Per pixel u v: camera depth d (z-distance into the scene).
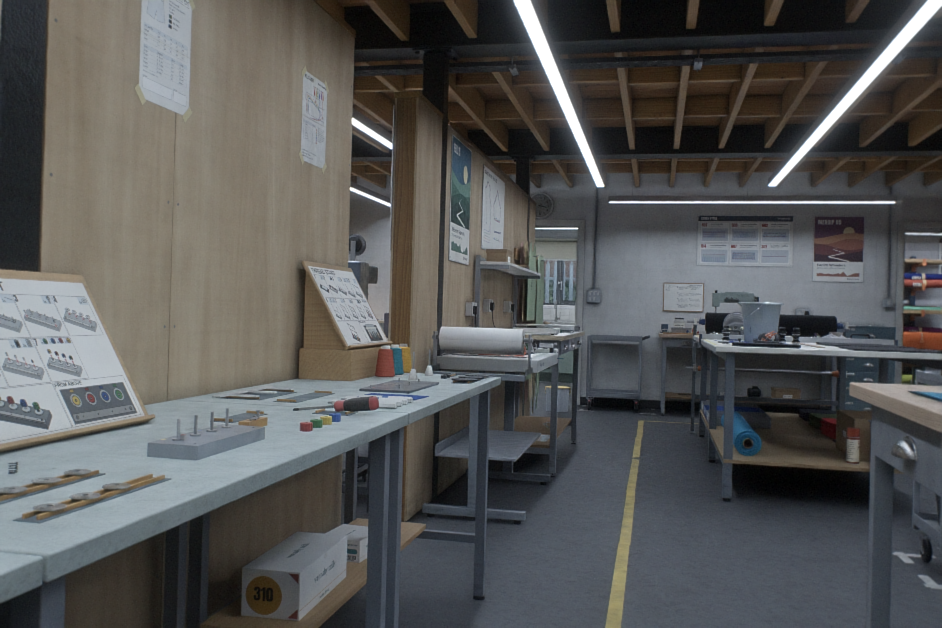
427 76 4.647
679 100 5.743
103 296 1.828
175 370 2.110
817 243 9.265
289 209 2.737
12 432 1.343
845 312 9.204
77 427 1.486
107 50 1.819
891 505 1.862
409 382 2.591
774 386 9.348
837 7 4.261
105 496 1.024
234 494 1.154
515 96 5.792
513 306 6.695
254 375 2.528
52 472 1.177
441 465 4.807
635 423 8.253
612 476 5.508
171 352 2.091
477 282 5.500
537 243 13.446
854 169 8.522
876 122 6.545
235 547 2.441
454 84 5.663
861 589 3.324
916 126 6.803
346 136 3.217
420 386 2.566
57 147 1.676
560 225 9.863
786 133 7.316
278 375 2.690
